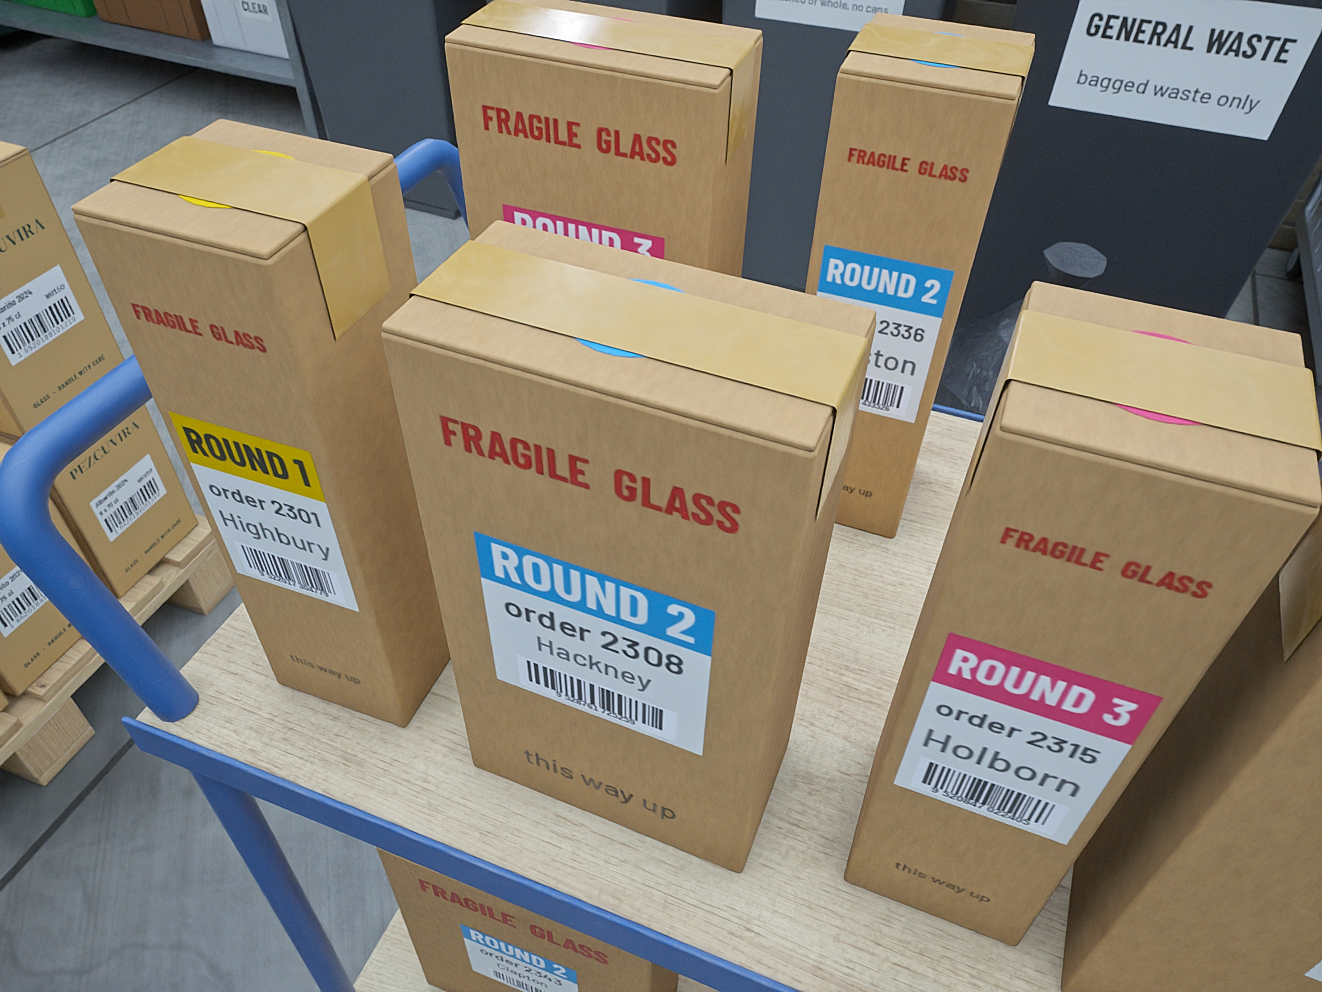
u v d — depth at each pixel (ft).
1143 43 5.452
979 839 1.657
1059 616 1.262
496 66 2.049
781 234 7.805
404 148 8.626
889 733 1.650
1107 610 1.226
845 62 1.871
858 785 2.079
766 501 1.232
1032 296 1.300
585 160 2.119
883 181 1.965
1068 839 1.562
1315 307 7.306
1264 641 1.315
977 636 1.342
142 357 1.581
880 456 2.425
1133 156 5.867
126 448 4.887
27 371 4.267
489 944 3.106
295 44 9.002
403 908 3.179
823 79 6.847
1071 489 1.128
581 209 2.205
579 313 1.328
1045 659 1.322
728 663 1.488
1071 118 5.855
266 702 2.194
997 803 1.570
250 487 1.721
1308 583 1.221
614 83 1.981
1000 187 6.296
